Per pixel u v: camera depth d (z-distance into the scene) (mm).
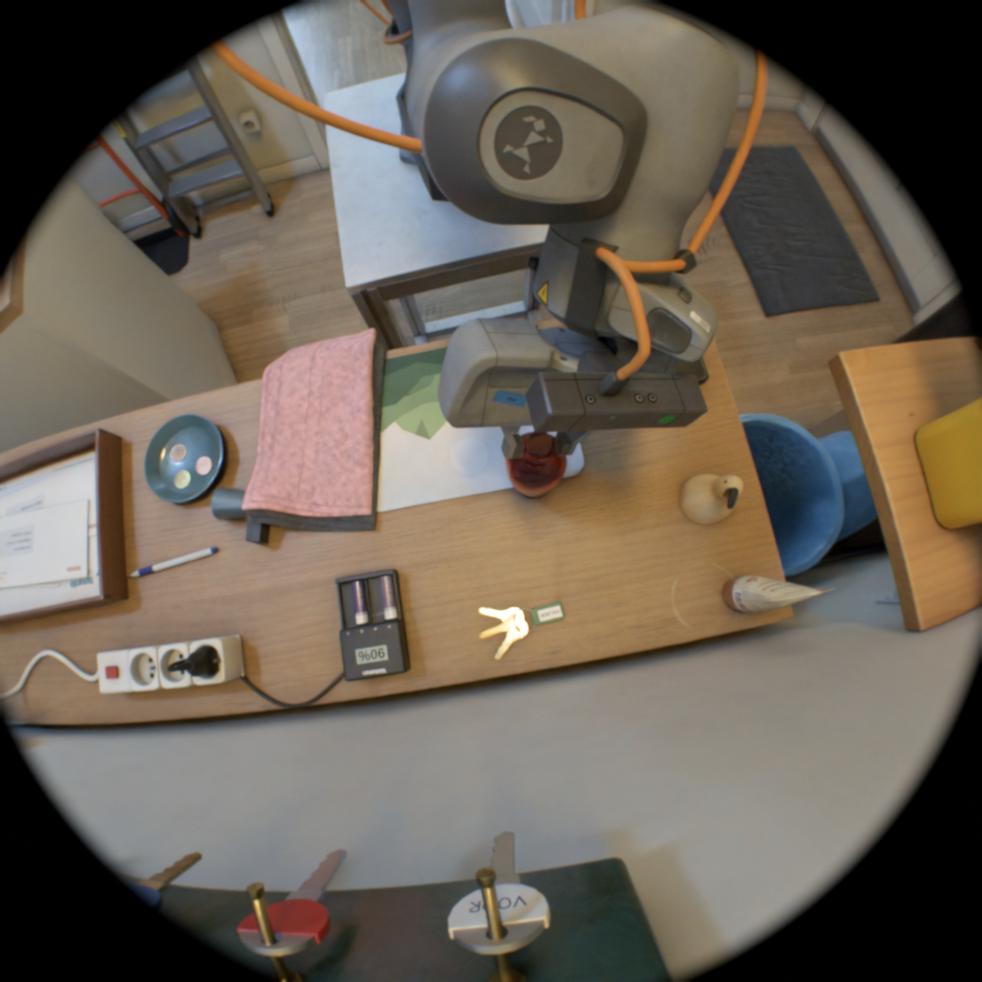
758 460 1076
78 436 571
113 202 1621
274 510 539
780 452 995
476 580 541
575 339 353
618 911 114
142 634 557
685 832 172
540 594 533
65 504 590
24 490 604
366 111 661
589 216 235
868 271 1500
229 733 490
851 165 1504
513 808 227
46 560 576
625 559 534
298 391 588
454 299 1580
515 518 552
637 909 114
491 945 92
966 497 320
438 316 1571
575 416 278
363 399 571
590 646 518
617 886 126
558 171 208
